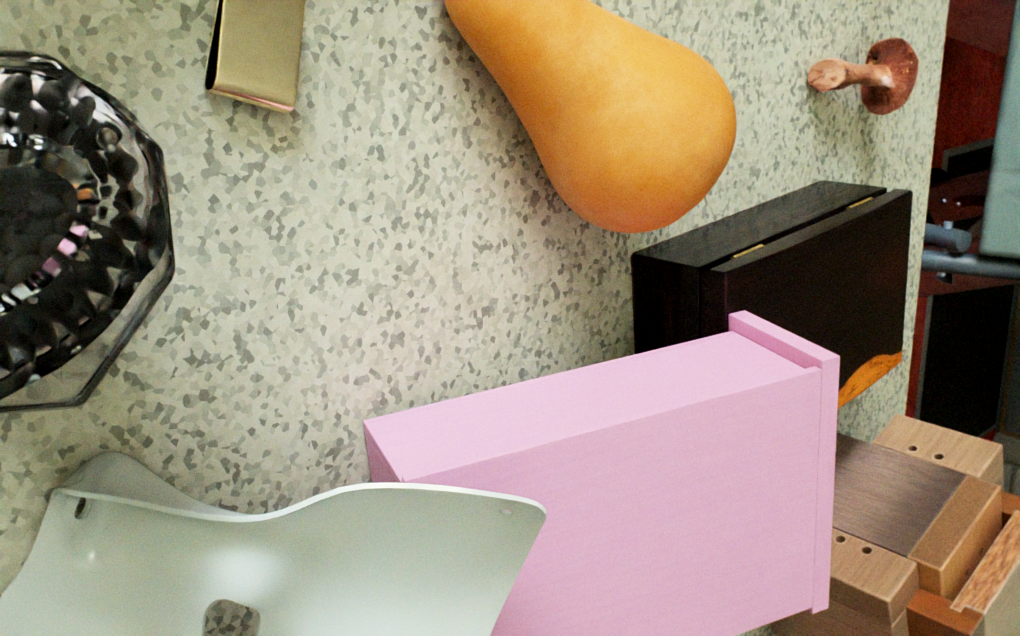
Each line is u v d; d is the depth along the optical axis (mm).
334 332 309
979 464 486
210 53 262
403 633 291
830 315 418
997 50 1460
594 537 308
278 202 286
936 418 2513
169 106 258
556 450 292
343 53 290
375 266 314
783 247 388
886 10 495
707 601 335
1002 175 873
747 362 341
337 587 284
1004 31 1440
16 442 250
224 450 291
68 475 261
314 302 302
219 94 261
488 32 295
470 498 256
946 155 2229
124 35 247
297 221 292
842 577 454
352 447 324
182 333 274
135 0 247
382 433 312
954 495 474
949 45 2131
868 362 453
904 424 525
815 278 403
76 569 259
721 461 318
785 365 335
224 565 259
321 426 313
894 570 448
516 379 370
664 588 326
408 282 325
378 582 285
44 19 233
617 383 333
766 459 326
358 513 266
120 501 240
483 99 330
